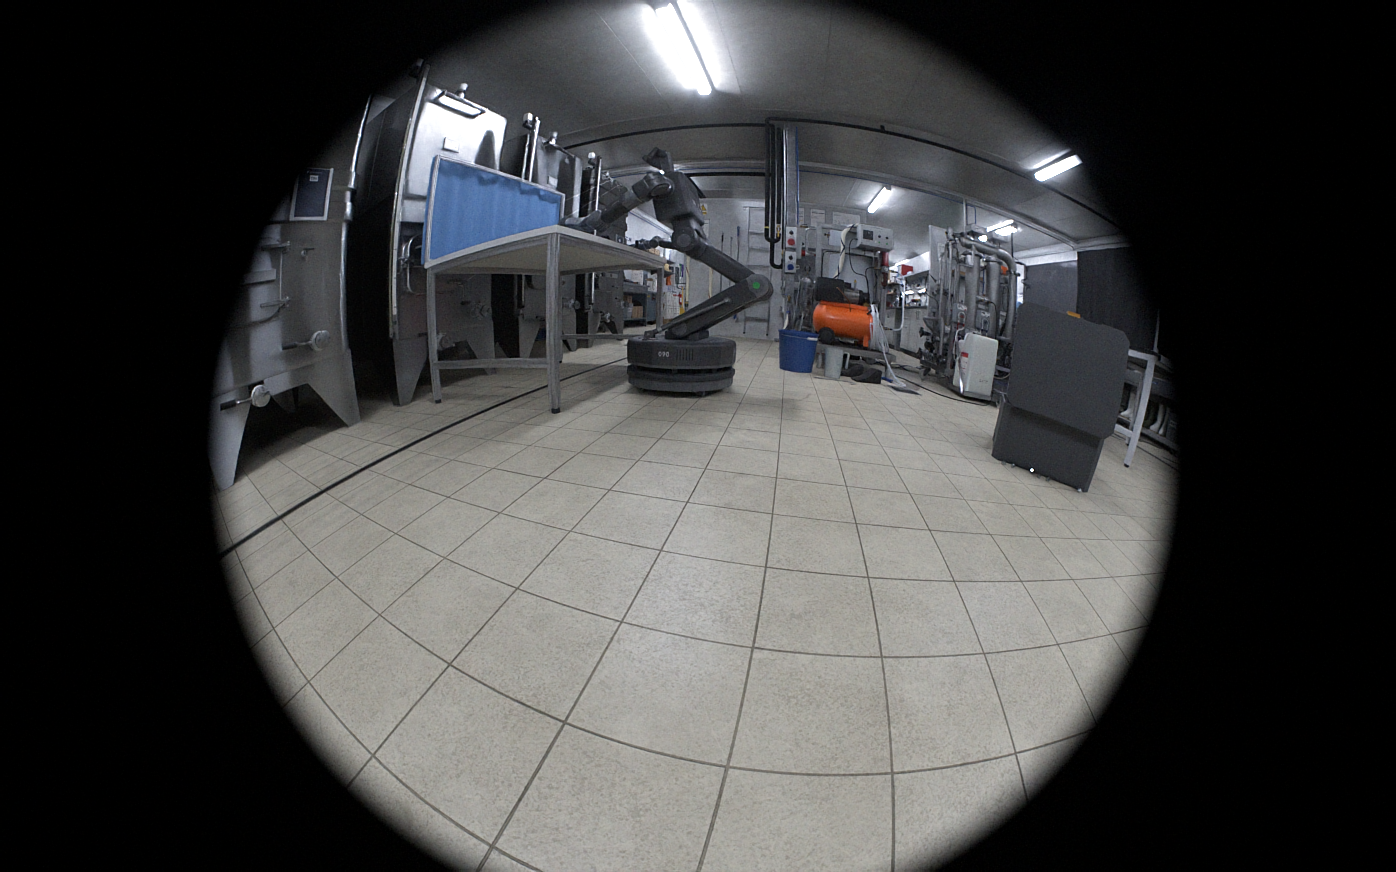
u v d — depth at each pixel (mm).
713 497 823
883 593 522
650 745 298
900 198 4681
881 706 327
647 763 276
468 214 1445
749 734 313
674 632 462
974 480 926
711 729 321
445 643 379
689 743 303
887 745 273
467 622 425
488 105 2125
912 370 3358
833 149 3488
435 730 253
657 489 849
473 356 3442
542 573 553
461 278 1769
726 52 1723
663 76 2142
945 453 1138
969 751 231
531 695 338
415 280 1379
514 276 2310
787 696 361
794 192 3252
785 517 750
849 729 305
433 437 1117
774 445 1139
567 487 836
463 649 378
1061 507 737
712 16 1240
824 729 310
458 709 291
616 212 1390
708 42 1588
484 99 1988
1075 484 845
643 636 452
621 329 4242
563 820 198
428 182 1237
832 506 793
